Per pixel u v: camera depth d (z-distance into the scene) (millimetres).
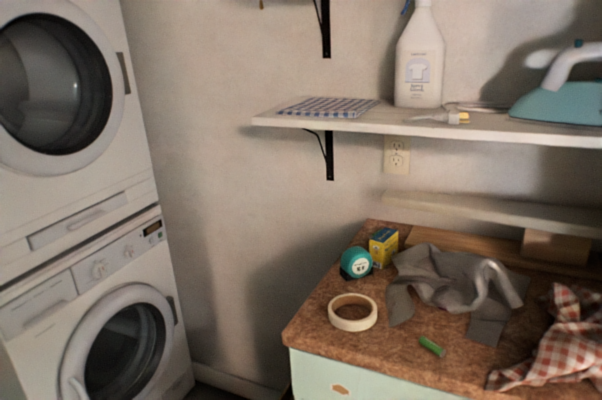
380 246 1001
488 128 821
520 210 996
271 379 1746
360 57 1110
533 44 946
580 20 897
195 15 1258
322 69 1163
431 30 935
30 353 1182
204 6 1235
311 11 1116
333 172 1266
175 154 1495
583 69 926
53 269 1209
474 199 1063
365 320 833
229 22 1222
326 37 1123
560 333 715
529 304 883
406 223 1236
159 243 1579
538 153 1025
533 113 827
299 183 1332
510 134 793
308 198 1340
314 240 1392
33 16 1043
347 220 1313
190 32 1286
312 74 1180
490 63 994
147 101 1455
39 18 1061
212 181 1473
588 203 1022
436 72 962
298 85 1210
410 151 1151
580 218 947
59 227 1204
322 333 834
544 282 949
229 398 1837
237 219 1493
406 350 783
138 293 1451
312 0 1104
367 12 1061
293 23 1148
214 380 1881
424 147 1131
